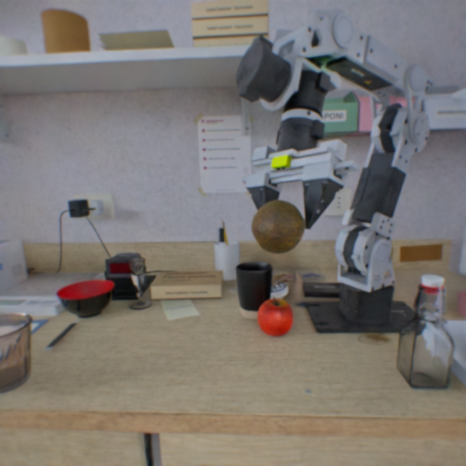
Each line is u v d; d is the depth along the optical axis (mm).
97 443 440
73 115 931
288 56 443
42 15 705
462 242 954
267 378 476
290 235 417
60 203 993
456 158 902
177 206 975
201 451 433
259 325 596
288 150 448
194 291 769
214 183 952
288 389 451
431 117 749
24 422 423
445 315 664
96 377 488
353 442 417
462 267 957
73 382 477
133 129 931
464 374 442
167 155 942
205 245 980
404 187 927
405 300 743
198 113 911
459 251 960
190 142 931
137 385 467
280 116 901
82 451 444
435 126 753
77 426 420
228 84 870
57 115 933
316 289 781
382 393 439
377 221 568
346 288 623
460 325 574
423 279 429
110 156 952
